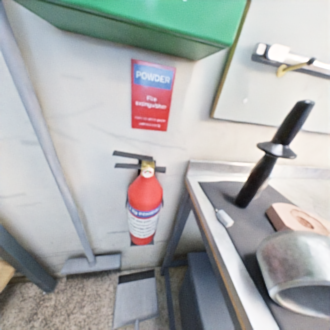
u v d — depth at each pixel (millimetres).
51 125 306
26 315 634
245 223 292
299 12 232
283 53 236
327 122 377
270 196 392
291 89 308
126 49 251
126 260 774
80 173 391
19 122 293
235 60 259
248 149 434
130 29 170
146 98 300
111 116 314
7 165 345
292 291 190
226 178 447
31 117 246
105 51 248
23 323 613
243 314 176
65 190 356
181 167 435
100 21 161
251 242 254
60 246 592
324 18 242
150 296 753
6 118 285
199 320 424
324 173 527
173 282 826
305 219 298
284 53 236
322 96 329
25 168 357
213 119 357
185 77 291
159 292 776
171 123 346
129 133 344
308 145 463
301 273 139
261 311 174
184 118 343
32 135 313
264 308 177
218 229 271
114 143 354
